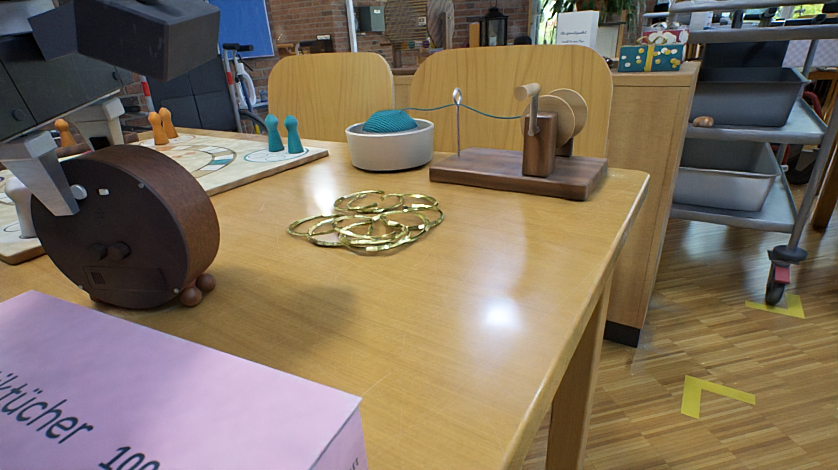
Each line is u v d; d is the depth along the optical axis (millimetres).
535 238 409
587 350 638
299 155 708
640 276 1262
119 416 165
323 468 152
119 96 2538
